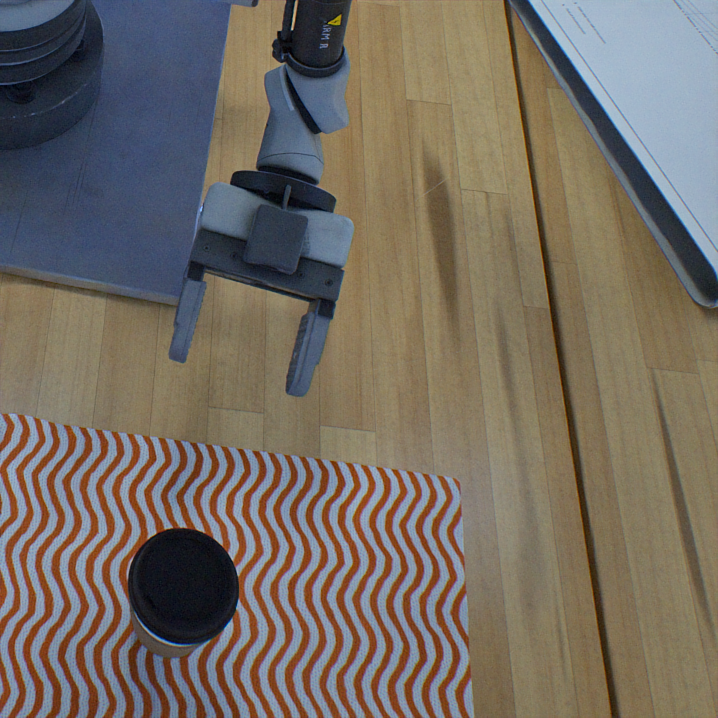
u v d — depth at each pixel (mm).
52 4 870
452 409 860
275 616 759
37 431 817
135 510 794
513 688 745
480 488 825
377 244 944
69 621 747
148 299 891
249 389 857
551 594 784
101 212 922
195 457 821
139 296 889
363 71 1057
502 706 738
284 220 694
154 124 980
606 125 1039
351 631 757
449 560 791
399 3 1114
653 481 839
